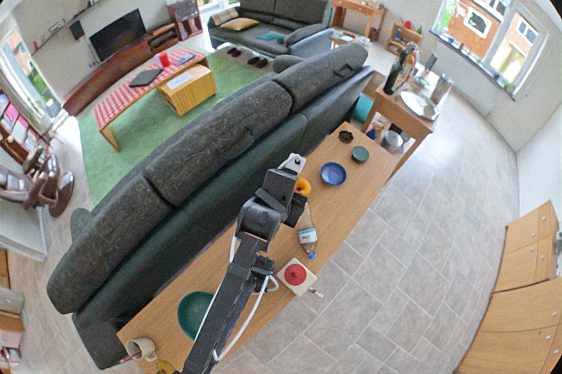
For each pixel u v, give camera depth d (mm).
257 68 2236
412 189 1485
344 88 837
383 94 984
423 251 1247
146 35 2438
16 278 851
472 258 1167
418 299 1086
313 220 747
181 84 1609
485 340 639
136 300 700
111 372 750
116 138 1779
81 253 396
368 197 786
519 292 590
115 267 508
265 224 334
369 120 1202
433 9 1606
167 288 624
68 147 1809
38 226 1187
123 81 2387
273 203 389
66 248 1208
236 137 603
